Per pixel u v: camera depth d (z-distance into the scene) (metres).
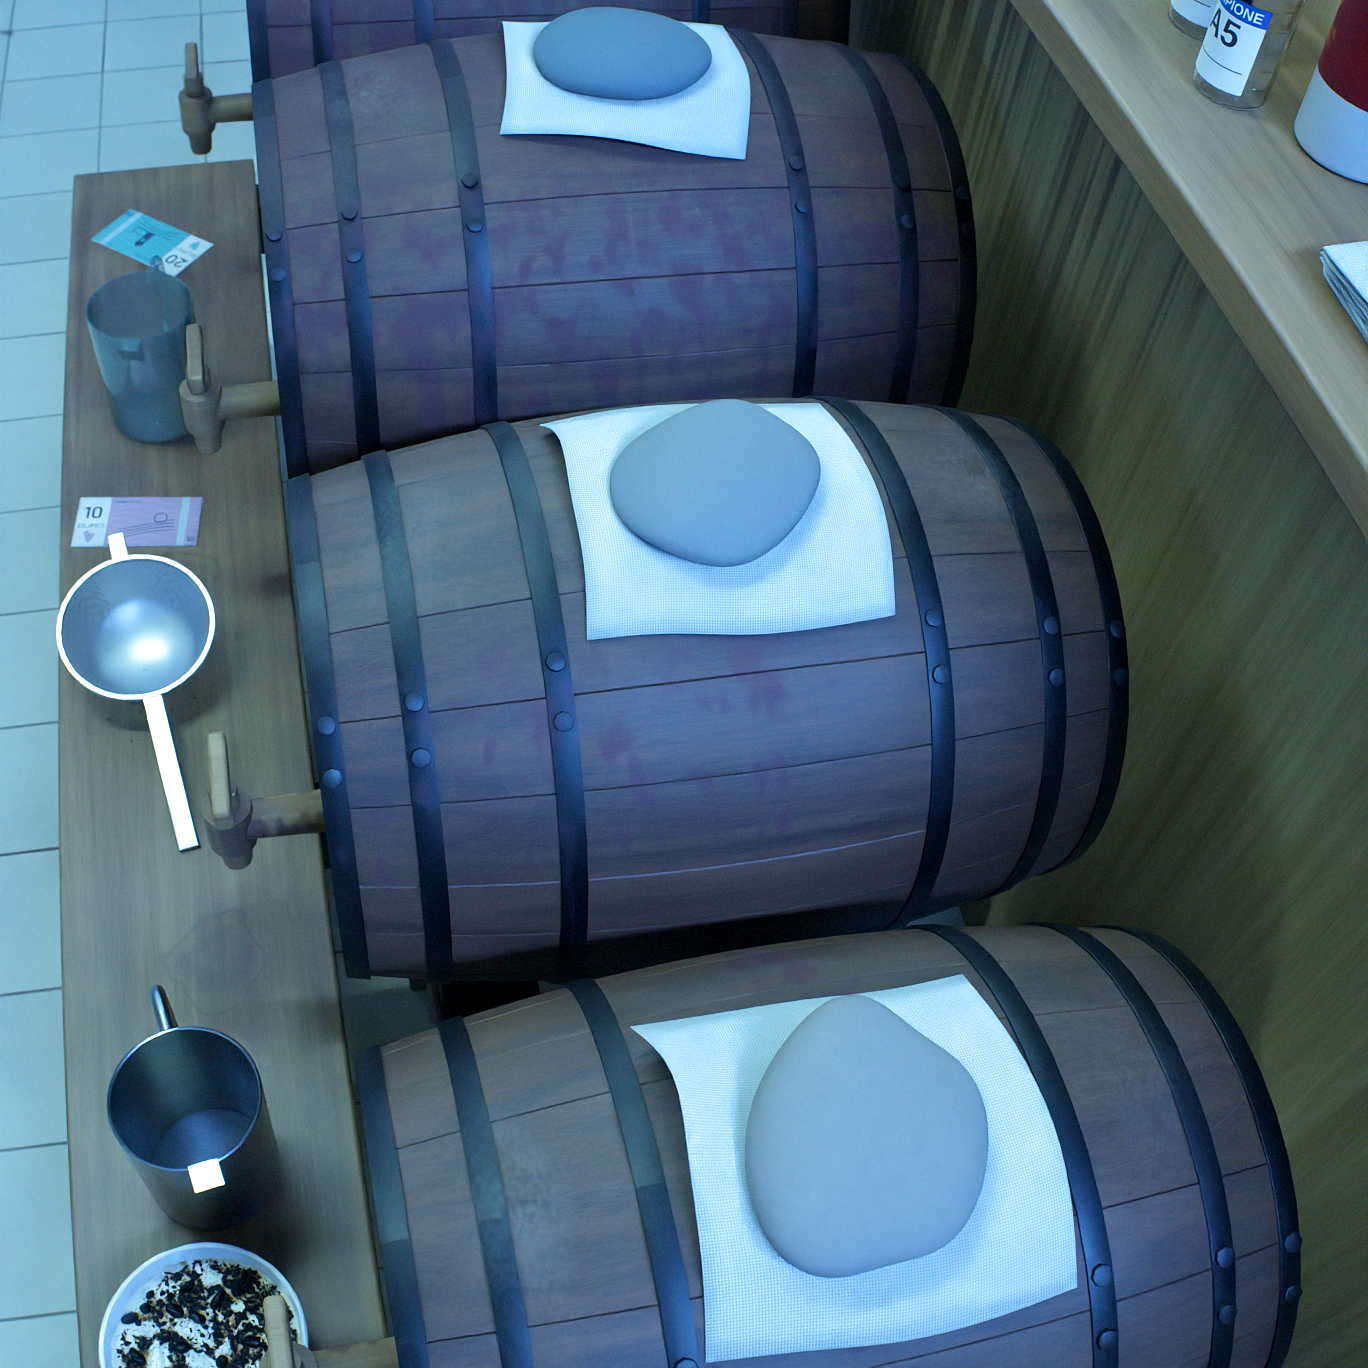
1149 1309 0.763
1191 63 0.924
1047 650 0.983
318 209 1.130
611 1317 0.715
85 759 1.413
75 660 1.478
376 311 1.140
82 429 1.659
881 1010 0.780
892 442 1.025
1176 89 0.902
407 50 1.225
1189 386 1.227
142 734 1.435
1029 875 1.097
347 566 0.934
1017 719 0.982
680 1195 0.740
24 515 2.072
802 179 1.185
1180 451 1.253
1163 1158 0.785
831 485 0.976
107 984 1.284
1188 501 1.251
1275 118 0.897
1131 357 1.309
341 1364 0.910
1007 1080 0.786
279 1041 1.271
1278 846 1.179
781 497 0.937
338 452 1.204
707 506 0.920
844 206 1.198
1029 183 1.444
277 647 1.510
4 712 1.882
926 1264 0.731
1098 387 1.372
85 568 1.545
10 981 1.673
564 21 1.182
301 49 1.406
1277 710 1.162
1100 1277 0.749
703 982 0.856
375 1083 0.812
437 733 0.907
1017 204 1.475
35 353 2.261
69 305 1.776
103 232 1.858
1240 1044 0.836
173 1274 1.113
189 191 1.920
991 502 1.006
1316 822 1.127
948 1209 0.723
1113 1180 0.772
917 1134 0.736
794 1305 0.719
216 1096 1.207
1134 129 0.875
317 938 1.330
